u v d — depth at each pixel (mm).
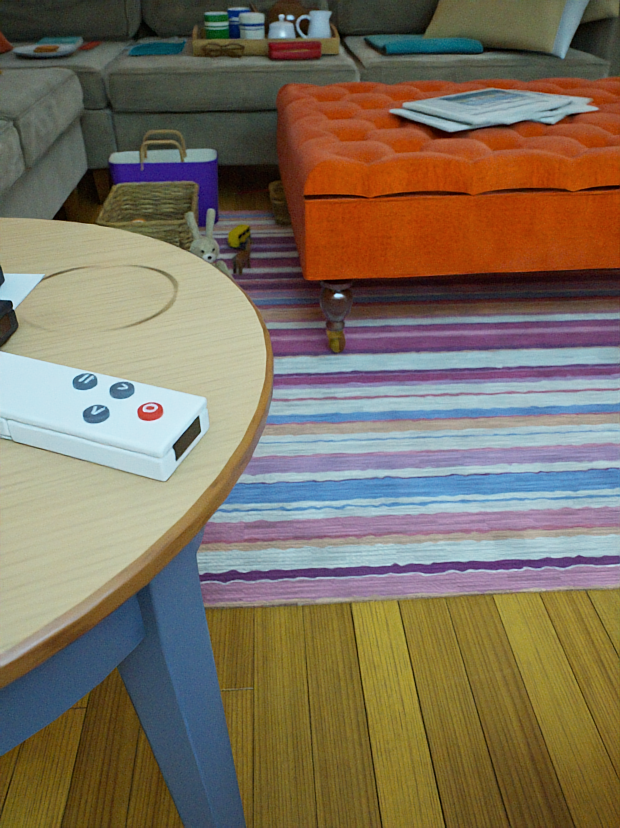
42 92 1681
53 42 2255
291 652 862
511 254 1275
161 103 2038
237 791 516
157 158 2075
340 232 1221
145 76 1997
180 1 2355
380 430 1237
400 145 1295
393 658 854
